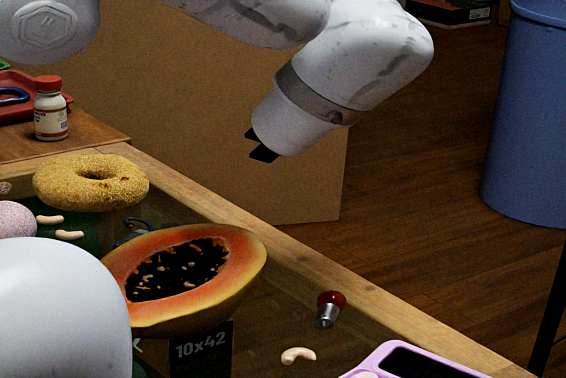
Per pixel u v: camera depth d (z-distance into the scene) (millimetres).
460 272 2506
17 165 1066
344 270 868
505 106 2718
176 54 2365
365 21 701
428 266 2533
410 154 3261
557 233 2735
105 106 2400
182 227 819
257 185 2639
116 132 1167
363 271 2498
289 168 2633
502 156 2776
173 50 2357
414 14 5012
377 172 3108
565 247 1537
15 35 598
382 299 822
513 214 2809
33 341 323
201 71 2408
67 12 601
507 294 2404
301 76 735
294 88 740
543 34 2503
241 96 2474
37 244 351
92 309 343
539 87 2578
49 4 594
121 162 995
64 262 346
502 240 2685
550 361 2123
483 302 2365
